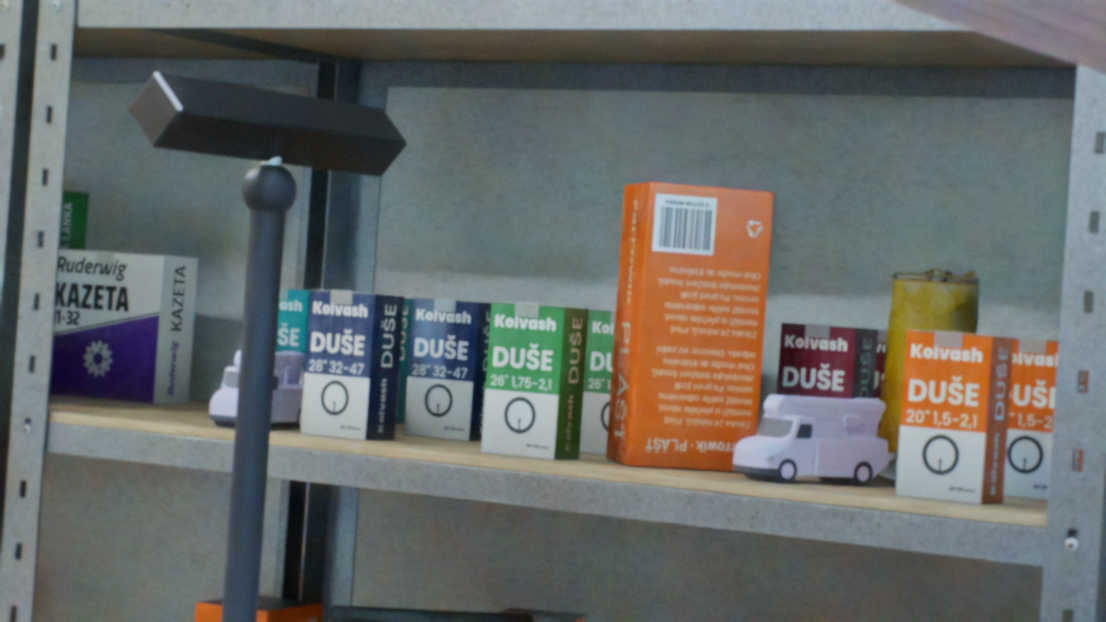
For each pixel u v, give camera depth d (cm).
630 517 184.9
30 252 214.4
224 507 258.8
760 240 194.1
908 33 198.0
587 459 198.1
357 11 198.8
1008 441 189.1
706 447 193.3
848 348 196.0
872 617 222.5
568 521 238.4
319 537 251.0
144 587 263.6
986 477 176.9
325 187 252.4
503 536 241.9
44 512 270.8
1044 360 188.1
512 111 243.1
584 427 207.7
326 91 251.6
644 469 190.0
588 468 187.1
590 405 207.5
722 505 181.2
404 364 236.2
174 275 242.9
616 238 236.9
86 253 245.8
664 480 183.9
